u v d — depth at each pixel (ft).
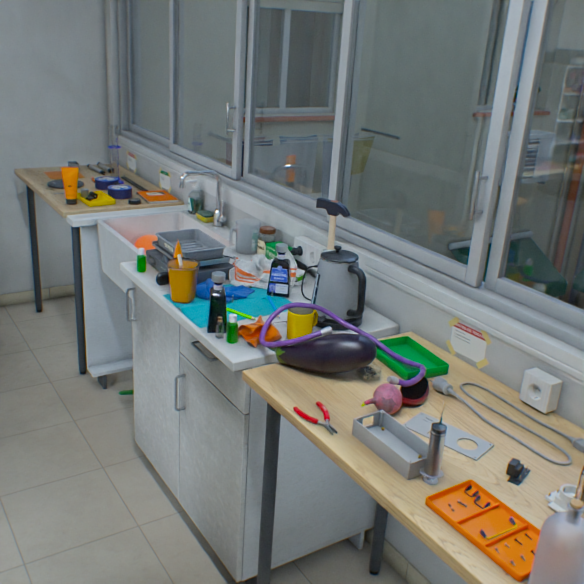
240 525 6.995
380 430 5.321
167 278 7.870
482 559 4.098
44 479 9.055
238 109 9.831
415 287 6.977
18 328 13.208
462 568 4.049
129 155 13.292
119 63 13.406
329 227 7.579
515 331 5.979
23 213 13.769
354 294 7.022
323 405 5.564
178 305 7.373
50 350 12.446
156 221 10.688
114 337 11.365
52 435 9.992
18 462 9.357
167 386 8.143
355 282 6.998
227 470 7.034
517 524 4.395
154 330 8.239
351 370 5.975
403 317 7.201
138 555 7.893
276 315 6.649
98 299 10.986
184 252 7.813
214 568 7.777
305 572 7.804
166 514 8.566
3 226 13.647
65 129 13.657
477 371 6.366
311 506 7.469
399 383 5.611
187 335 7.404
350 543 8.283
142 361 8.772
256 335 6.732
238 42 9.546
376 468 4.877
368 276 7.596
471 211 6.233
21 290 14.269
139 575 7.614
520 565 4.057
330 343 5.939
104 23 13.380
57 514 8.448
